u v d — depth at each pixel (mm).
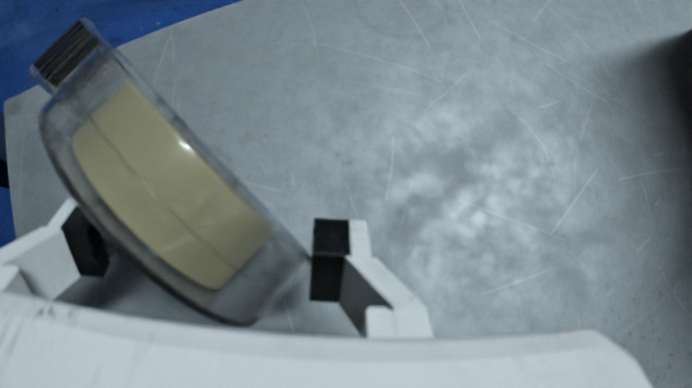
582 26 209
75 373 53
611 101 200
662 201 190
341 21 198
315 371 62
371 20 199
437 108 191
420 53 197
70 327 60
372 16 200
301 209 179
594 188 188
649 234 185
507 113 193
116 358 58
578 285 178
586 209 186
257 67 191
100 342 59
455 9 204
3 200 941
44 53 125
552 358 67
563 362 66
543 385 62
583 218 185
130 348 60
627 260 182
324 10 199
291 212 178
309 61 193
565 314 175
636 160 193
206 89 188
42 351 55
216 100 187
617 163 192
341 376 62
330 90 190
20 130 179
